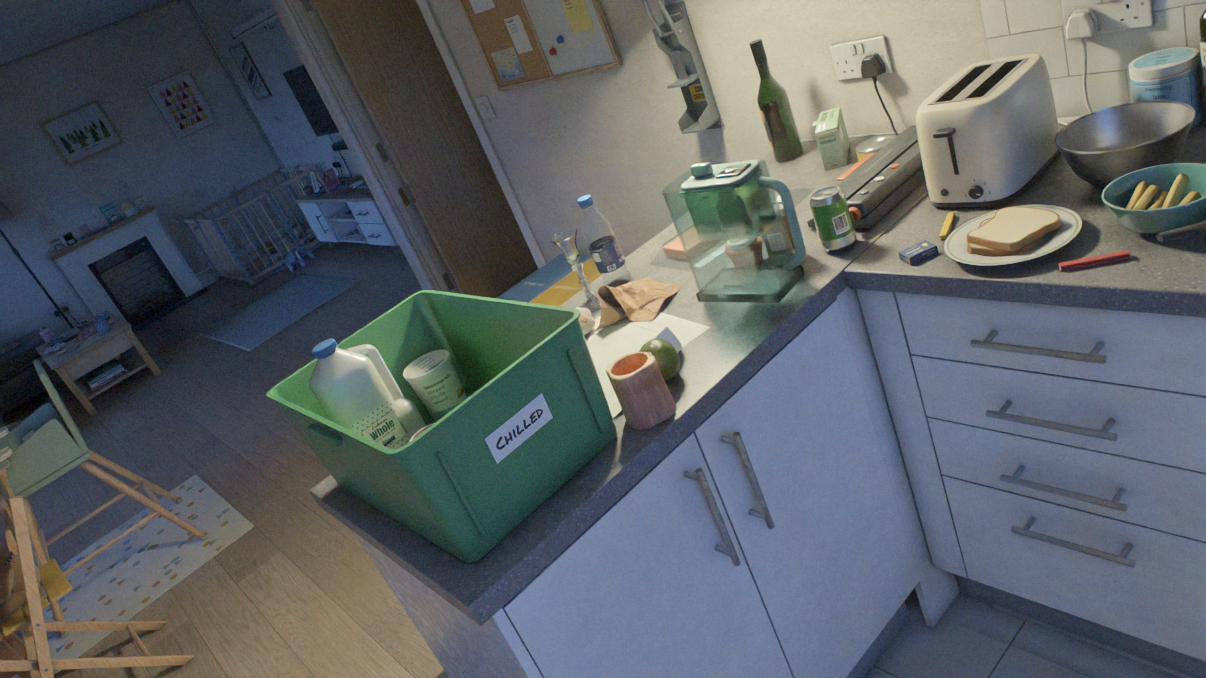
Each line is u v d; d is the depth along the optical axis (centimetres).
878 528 169.9
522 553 116.6
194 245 811.3
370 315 543.4
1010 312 134.0
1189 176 125.5
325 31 408.6
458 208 457.8
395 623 263.3
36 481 331.0
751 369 140.1
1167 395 122.8
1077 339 128.2
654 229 290.4
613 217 303.9
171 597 330.2
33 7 511.6
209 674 277.4
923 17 180.8
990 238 134.8
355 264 672.7
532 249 356.0
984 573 173.5
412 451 108.8
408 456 108.8
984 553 170.1
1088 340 127.0
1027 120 148.2
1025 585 166.7
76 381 641.4
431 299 160.0
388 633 260.4
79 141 742.6
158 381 599.5
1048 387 136.8
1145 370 123.1
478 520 117.4
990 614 186.4
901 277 143.3
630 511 127.2
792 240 159.0
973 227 143.7
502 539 121.2
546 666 120.6
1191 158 139.1
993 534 165.2
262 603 301.8
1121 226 129.7
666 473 131.0
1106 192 128.0
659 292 169.8
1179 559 137.2
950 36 178.9
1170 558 138.4
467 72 319.3
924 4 179.1
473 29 297.8
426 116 440.1
